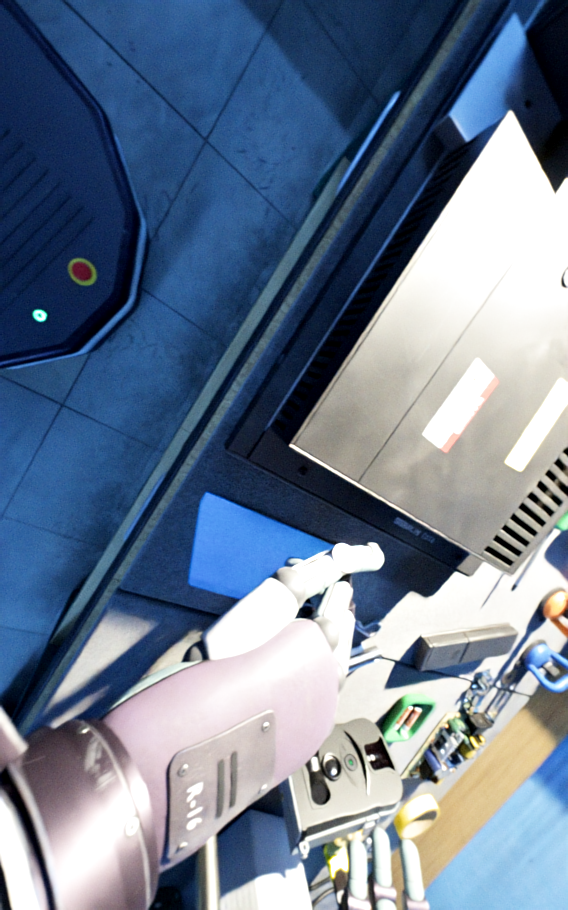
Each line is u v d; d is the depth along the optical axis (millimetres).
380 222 203
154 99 737
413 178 200
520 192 173
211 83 757
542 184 176
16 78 499
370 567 195
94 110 537
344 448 195
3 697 1135
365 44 821
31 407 867
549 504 281
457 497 241
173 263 854
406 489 222
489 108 186
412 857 221
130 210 596
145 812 88
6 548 969
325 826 319
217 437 236
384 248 206
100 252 602
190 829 101
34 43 493
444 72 202
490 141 159
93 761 89
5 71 494
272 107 807
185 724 106
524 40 179
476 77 178
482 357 204
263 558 284
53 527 990
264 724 117
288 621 149
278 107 811
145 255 750
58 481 950
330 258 218
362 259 207
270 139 828
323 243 225
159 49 712
